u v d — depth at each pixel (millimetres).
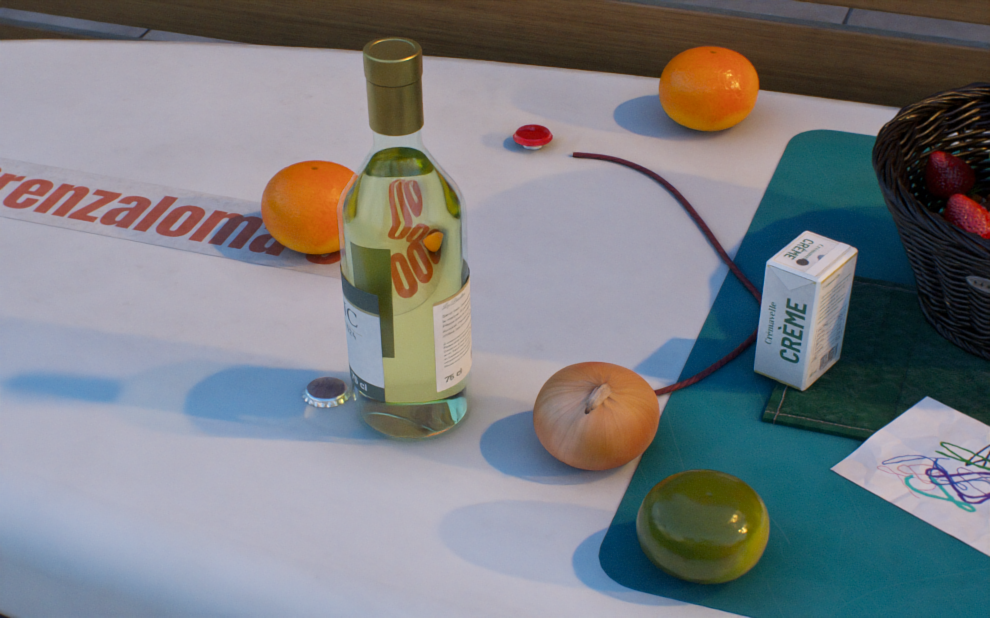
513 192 1337
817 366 1119
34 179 1364
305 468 1077
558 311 1208
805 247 1085
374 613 985
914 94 1519
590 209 1315
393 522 1035
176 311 1216
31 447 1098
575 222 1301
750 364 1153
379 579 996
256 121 1434
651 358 1162
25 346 1185
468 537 1024
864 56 1510
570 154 1382
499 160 1376
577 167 1366
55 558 1054
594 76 1488
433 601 983
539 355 1167
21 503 1067
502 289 1231
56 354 1177
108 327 1202
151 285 1242
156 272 1256
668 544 952
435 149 1392
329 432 1105
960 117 1196
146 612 1036
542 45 1613
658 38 1567
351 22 1668
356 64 1514
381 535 1026
